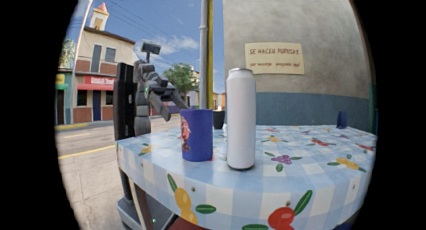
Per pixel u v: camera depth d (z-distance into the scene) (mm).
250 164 237
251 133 235
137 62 449
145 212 397
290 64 2309
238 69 235
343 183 97
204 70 1331
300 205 133
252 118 235
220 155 327
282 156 282
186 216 212
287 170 210
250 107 232
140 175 277
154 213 638
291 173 195
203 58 1322
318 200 119
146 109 705
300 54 2187
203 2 1298
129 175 305
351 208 70
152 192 260
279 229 145
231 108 242
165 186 236
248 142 233
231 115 242
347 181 92
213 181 204
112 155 1904
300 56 2192
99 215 506
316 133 450
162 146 383
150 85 351
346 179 97
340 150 206
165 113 320
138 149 325
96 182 904
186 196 212
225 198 183
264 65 2554
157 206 714
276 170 220
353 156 139
